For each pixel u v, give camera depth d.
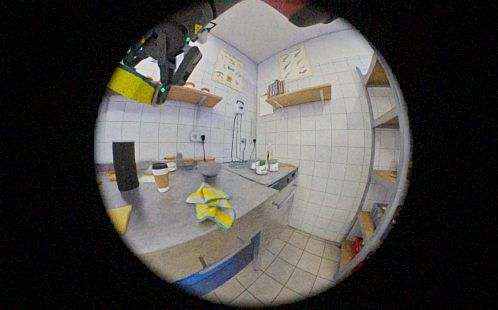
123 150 0.144
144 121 0.377
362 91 0.381
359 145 0.465
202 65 0.622
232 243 0.196
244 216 0.204
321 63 0.579
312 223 0.698
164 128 0.499
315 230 0.658
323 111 0.664
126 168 0.152
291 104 0.865
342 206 0.524
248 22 0.460
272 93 0.838
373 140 0.347
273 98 0.780
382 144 0.315
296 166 0.768
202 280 0.173
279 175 0.529
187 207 0.192
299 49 0.692
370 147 0.395
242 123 1.075
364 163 0.431
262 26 0.510
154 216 0.117
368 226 0.214
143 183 0.231
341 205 0.532
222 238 0.173
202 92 0.508
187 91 0.450
